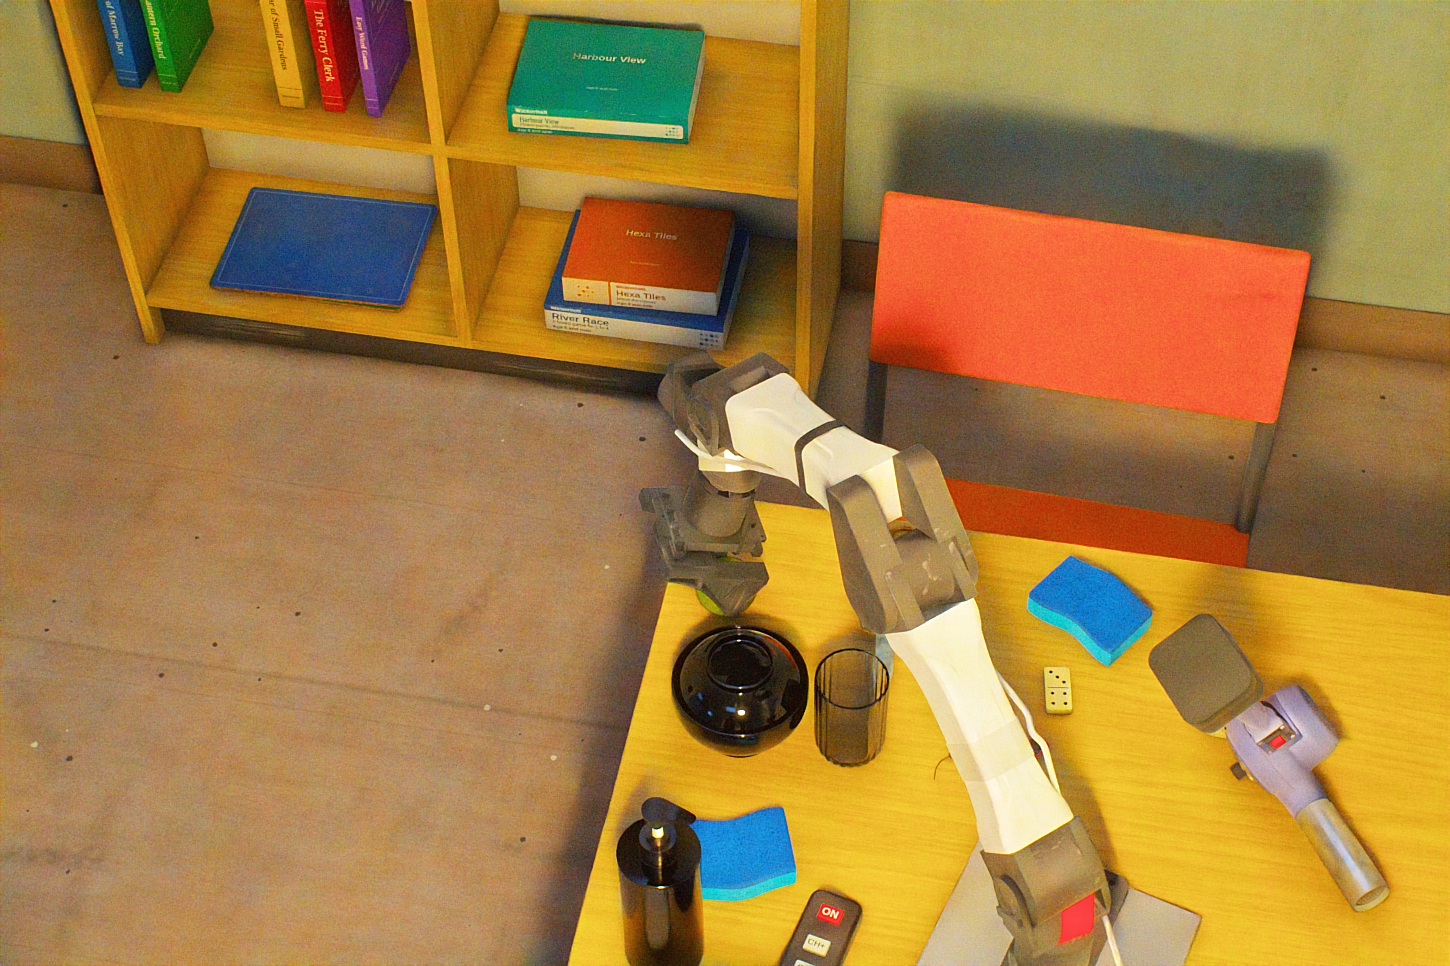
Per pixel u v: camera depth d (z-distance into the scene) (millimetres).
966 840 2062
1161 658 1931
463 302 3307
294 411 3408
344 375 3455
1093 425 3382
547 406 3412
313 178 3585
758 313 3393
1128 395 2550
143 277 3406
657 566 3216
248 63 3204
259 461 3345
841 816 2079
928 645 1845
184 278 3446
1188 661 1916
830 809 2084
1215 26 3090
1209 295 2459
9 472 3334
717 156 3074
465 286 3290
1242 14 3068
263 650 3126
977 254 2490
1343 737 2131
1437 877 2035
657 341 3352
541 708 3062
